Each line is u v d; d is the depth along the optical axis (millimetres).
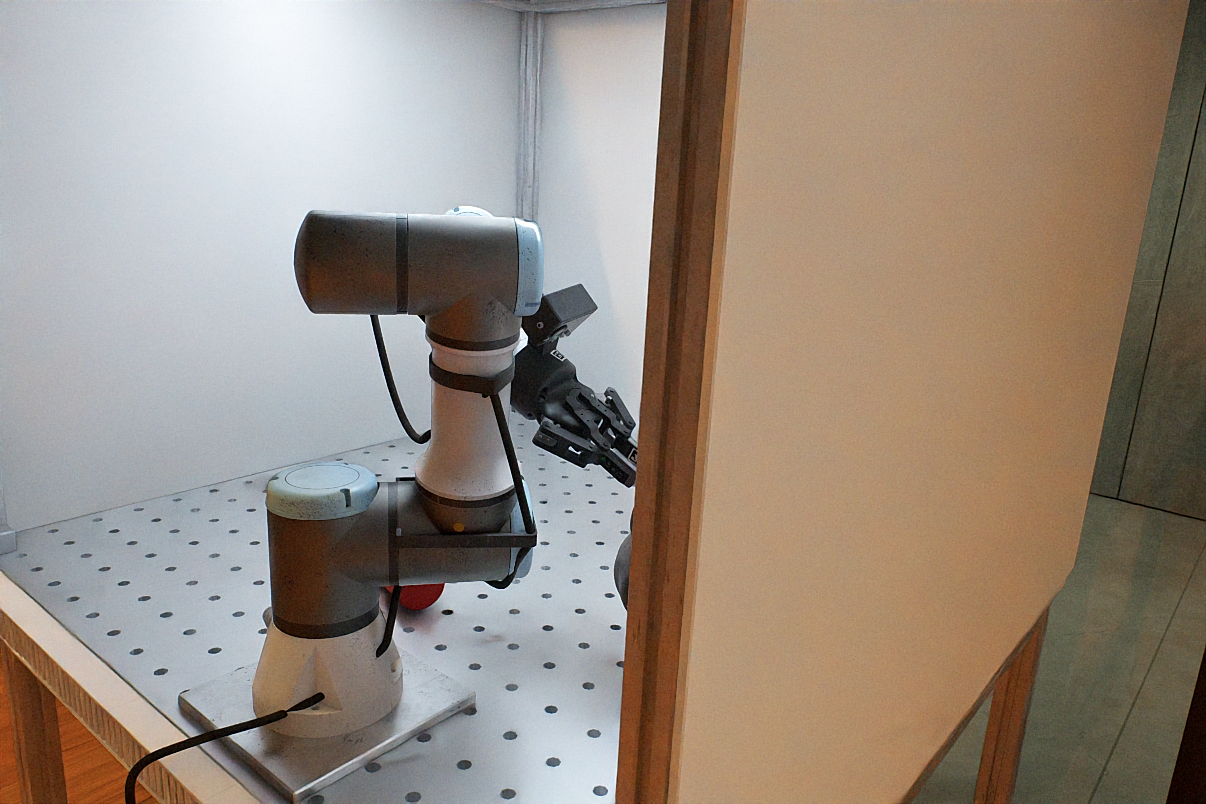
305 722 721
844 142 392
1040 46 588
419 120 1447
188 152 1171
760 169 341
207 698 770
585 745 751
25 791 1148
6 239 1030
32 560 1030
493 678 842
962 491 661
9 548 1044
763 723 454
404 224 628
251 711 755
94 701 785
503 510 731
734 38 316
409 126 1434
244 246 1257
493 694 817
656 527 381
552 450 854
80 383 1124
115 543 1085
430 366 689
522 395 881
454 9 1456
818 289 402
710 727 406
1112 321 1014
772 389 386
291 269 1322
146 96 1116
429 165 1481
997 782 1224
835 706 536
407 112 1425
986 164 551
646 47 1449
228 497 1248
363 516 717
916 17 425
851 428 466
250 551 1083
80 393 1127
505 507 732
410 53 1407
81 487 1151
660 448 371
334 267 608
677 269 354
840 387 444
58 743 1143
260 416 1331
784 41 336
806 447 426
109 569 1024
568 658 884
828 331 419
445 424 697
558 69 1575
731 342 350
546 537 1170
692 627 374
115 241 1123
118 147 1103
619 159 1522
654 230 352
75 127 1062
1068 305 816
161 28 1114
